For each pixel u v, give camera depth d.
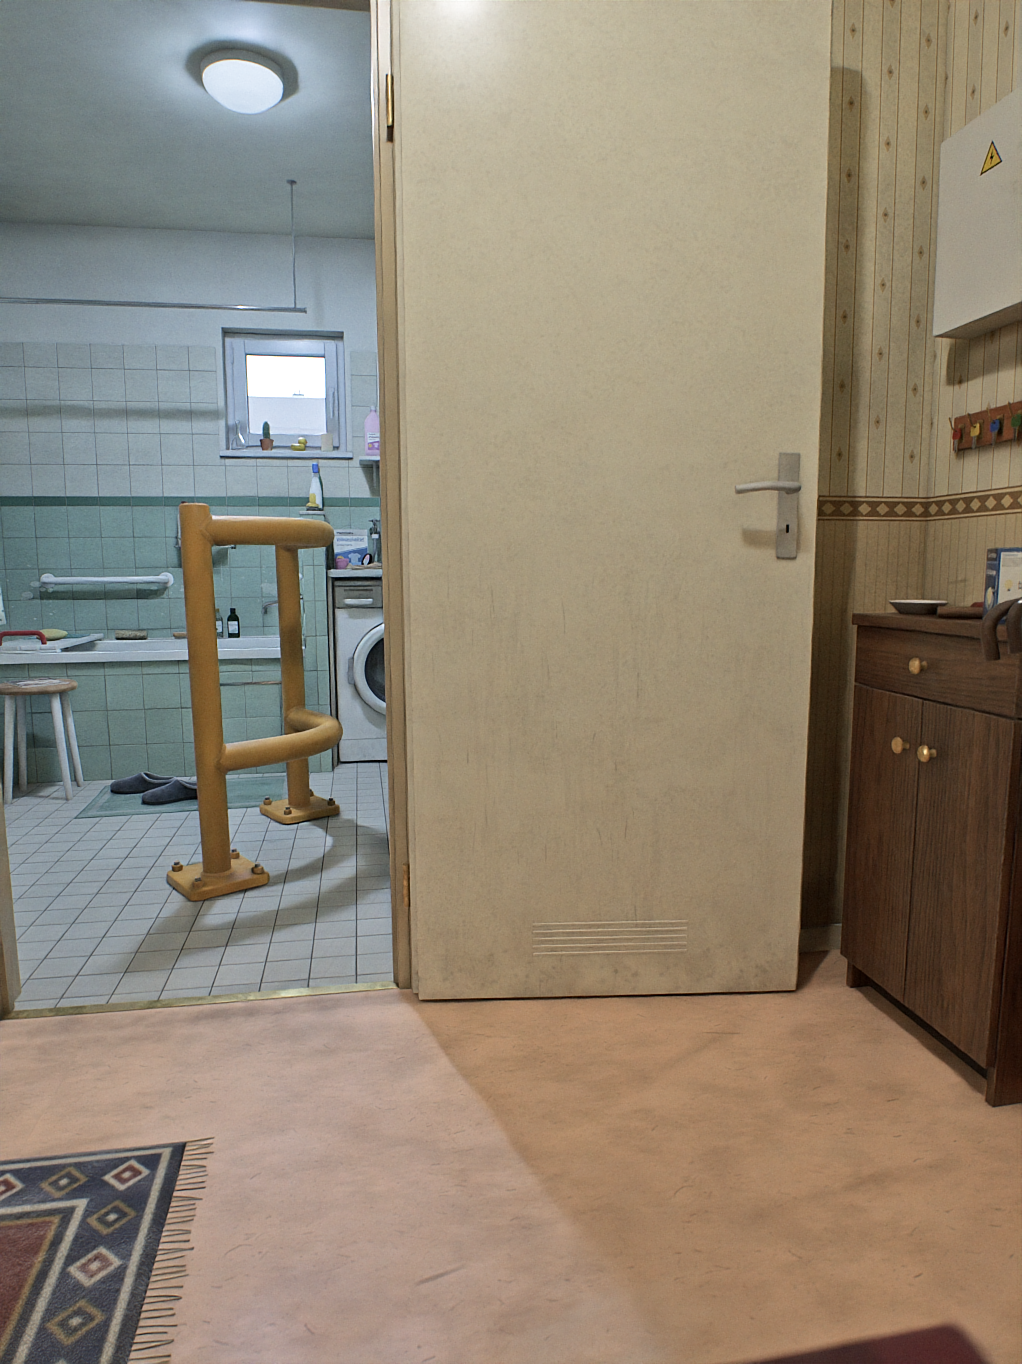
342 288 4.229
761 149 1.551
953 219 1.643
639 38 1.518
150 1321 0.992
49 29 2.523
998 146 1.518
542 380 1.593
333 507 4.352
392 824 1.786
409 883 1.757
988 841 1.355
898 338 1.824
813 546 1.652
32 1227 1.131
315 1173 1.248
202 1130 1.345
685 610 1.660
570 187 1.549
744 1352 0.949
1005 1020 1.365
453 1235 1.128
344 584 3.833
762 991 1.787
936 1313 0.995
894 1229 1.128
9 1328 0.973
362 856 2.664
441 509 1.618
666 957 1.754
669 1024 1.660
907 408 1.848
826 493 1.841
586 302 1.577
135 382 4.113
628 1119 1.370
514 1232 1.133
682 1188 1.212
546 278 1.569
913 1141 1.305
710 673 1.678
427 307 1.569
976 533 1.736
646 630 1.663
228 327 4.167
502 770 1.690
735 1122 1.359
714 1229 1.134
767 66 1.532
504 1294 1.033
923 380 1.846
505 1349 0.957
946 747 1.449
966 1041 1.415
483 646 1.656
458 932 1.732
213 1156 1.284
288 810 3.002
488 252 1.559
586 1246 1.108
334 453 4.298
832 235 1.769
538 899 1.728
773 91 1.538
